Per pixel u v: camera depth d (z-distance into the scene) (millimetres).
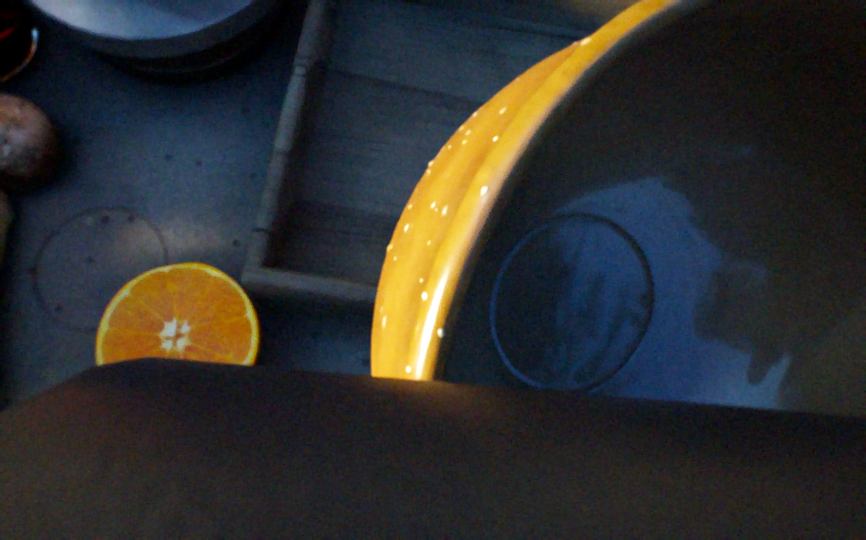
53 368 295
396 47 352
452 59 352
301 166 314
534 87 83
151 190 326
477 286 141
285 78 351
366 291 266
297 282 265
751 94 125
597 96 125
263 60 354
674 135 139
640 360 158
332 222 317
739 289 153
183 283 280
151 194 325
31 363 295
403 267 89
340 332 310
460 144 91
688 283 156
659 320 158
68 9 288
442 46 354
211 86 346
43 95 338
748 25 98
